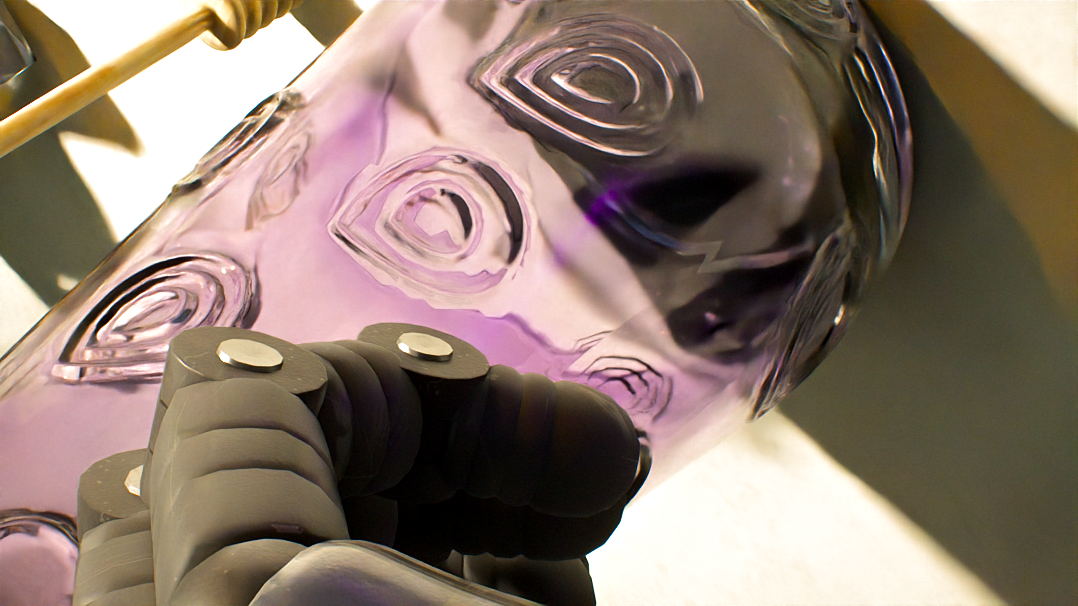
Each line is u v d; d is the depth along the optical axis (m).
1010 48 0.403
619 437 0.199
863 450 0.484
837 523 0.502
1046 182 0.414
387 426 0.192
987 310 0.439
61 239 0.662
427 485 0.199
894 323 0.458
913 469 0.477
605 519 0.216
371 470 0.192
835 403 0.482
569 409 0.199
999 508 0.466
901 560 0.494
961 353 0.450
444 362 0.198
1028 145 0.412
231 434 0.170
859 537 0.499
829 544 0.507
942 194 0.431
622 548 0.560
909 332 0.456
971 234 0.432
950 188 0.429
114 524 0.195
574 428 0.198
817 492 0.501
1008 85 0.408
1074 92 0.399
